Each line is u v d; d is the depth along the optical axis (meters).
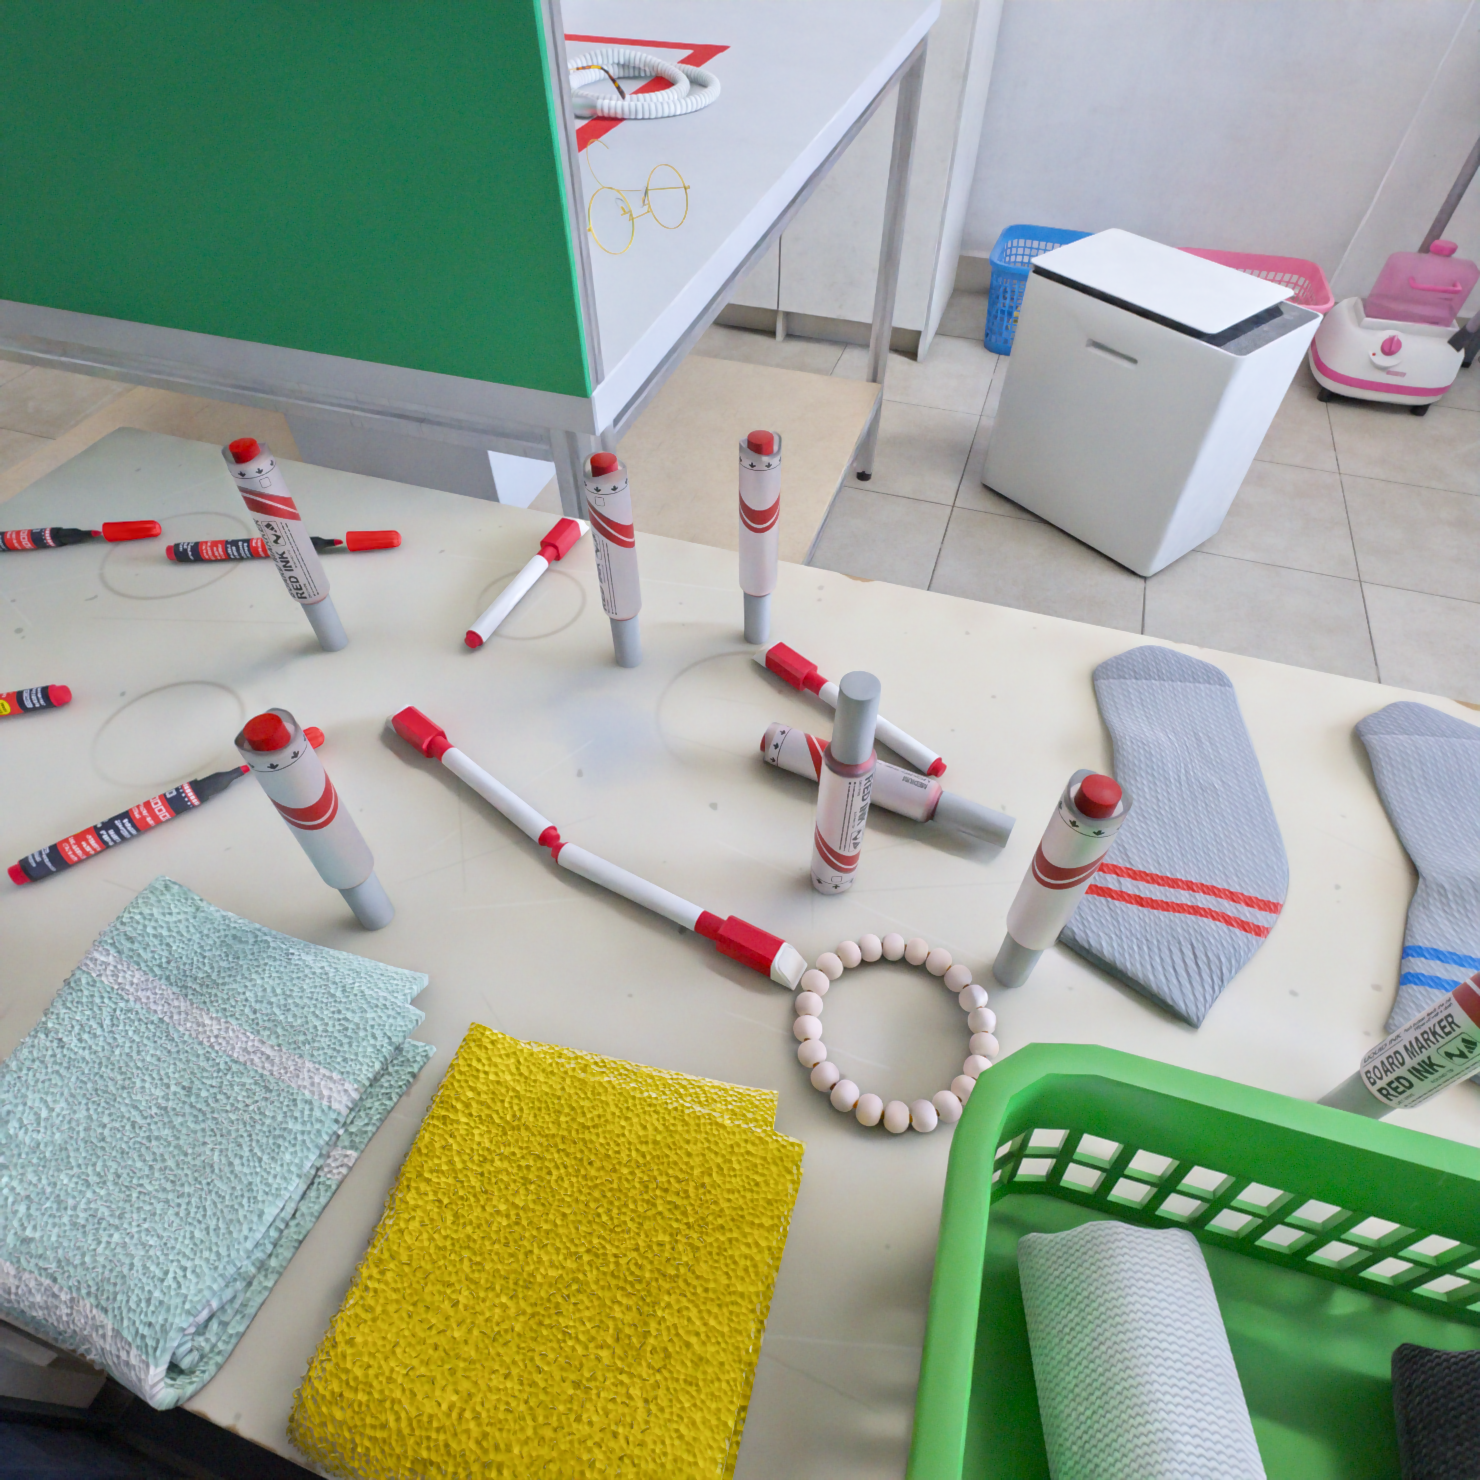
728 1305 0.267
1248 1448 0.224
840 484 1.605
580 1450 0.242
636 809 0.417
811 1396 0.271
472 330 0.545
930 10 1.310
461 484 1.432
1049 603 1.703
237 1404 0.270
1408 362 2.055
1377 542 1.825
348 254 0.534
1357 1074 0.304
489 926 0.377
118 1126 0.305
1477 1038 0.253
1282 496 1.933
